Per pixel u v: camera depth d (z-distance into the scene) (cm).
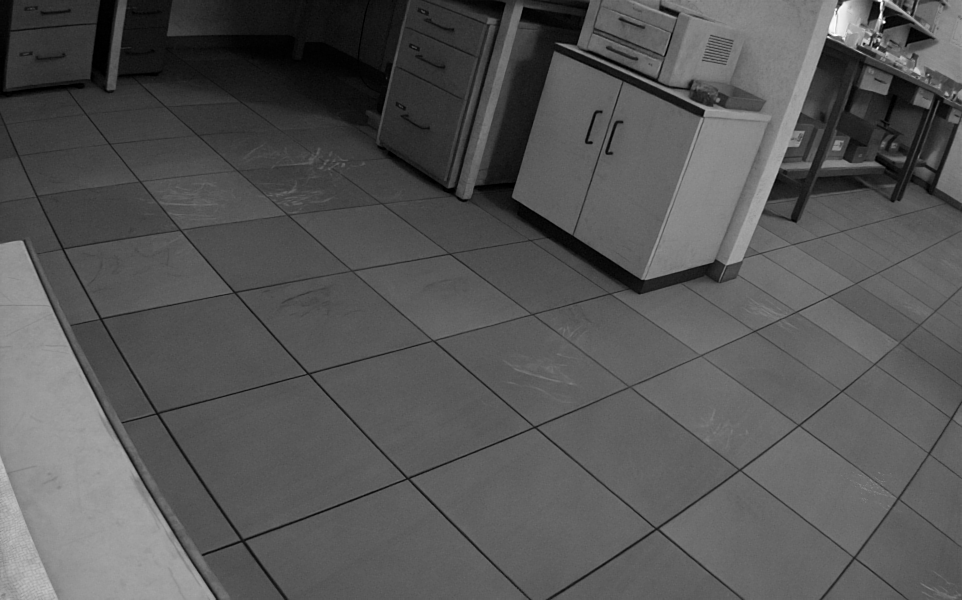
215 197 214.8
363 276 196.3
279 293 179.0
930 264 365.5
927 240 412.3
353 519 124.5
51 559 14.4
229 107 287.1
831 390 207.3
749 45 226.5
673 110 202.9
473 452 147.8
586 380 179.9
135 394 135.3
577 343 193.8
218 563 108.6
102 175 210.0
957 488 177.3
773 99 225.0
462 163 253.5
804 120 370.1
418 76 253.1
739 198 241.5
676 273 238.1
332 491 128.8
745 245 253.0
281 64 360.4
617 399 176.1
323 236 209.9
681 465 159.8
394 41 350.4
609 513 141.4
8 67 240.9
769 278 270.9
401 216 234.0
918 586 139.2
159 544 15.9
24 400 18.3
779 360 215.0
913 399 217.0
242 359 153.7
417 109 256.4
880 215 423.7
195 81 308.3
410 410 153.9
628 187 219.0
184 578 15.3
